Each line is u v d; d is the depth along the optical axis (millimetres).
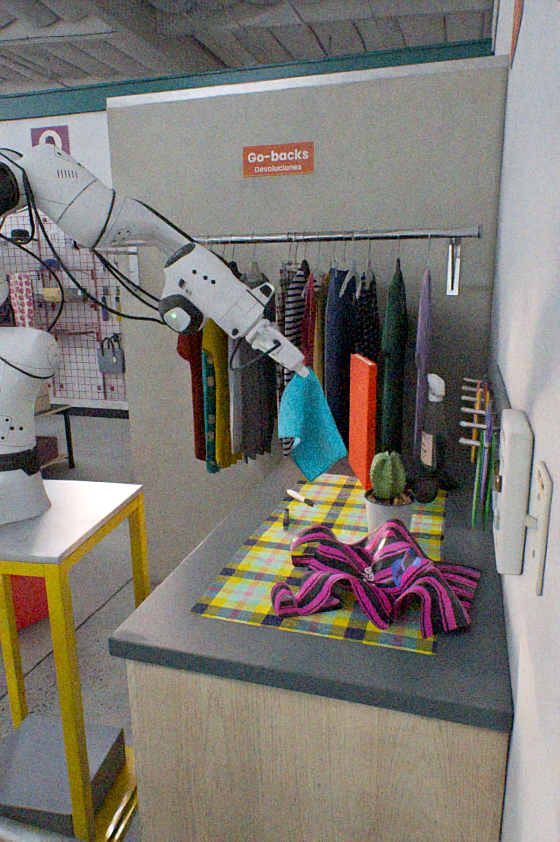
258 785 897
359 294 1827
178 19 7518
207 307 1073
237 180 2330
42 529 1186
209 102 2292
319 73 4902
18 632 2515
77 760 1174
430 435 1593
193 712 901
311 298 1913
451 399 2285
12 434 1202
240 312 1064
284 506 1389
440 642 874
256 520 1315
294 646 869
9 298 6072
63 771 1405
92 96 5507
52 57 9638
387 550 1052
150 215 1115
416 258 2205
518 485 709
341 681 796
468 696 763
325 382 1828
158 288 2532
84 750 1191
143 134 2396
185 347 1953
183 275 1039
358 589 921
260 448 2196
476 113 2041
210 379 2036
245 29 7377
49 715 2037
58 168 1009
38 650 2392
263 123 2252
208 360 2017
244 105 2257
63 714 1153
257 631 907
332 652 854
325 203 2254
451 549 1166
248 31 8181
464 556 1137
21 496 1230
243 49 9005
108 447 5210
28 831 785
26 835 780
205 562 1126
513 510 718
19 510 1228
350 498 1434
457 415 2293
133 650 888
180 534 2786
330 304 1796
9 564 1095
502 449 773
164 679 903
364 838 863
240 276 2171
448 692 770
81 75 10438
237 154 2307
